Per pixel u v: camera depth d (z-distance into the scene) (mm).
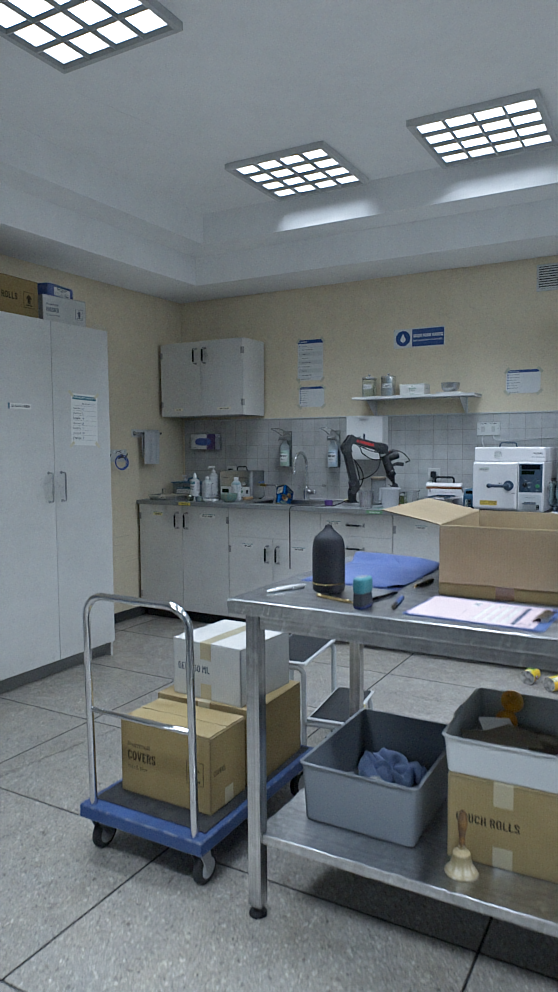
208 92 3114
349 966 1775
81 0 2427
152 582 5347
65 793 2667
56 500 3960
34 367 3797
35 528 3837
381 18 2580
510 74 2978
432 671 4065
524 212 3989
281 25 2619
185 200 4488
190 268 5054
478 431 4635
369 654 4400
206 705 2423
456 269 4652
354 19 2585
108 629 4357
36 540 3846
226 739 2237
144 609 5478
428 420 4806
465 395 4487
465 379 4672
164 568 5280
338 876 2144
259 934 1893
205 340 5669
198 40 2713
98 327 4970
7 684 3793
